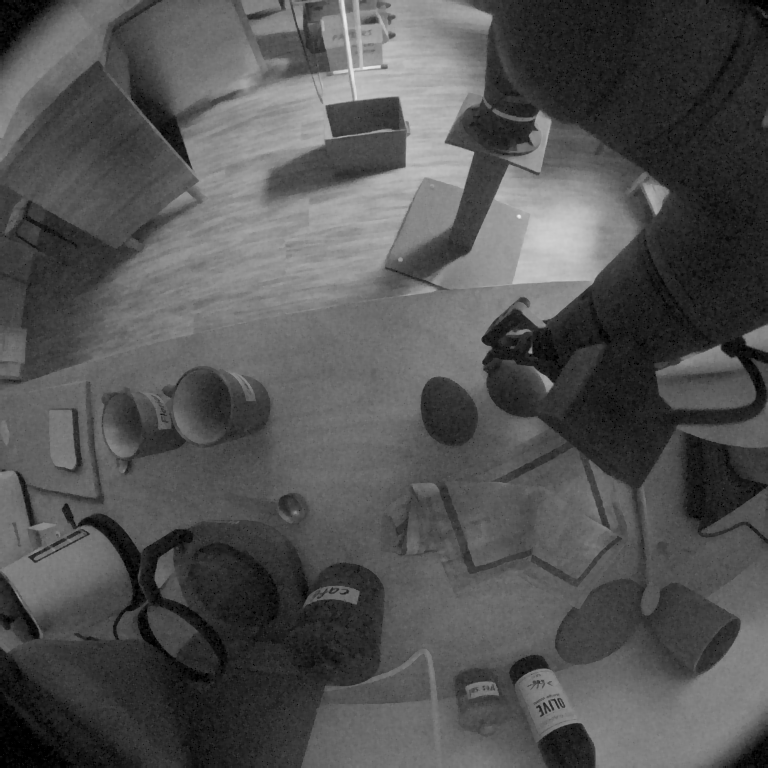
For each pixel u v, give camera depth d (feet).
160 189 3.256
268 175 4.093
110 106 1.704
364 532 1.132
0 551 0.737
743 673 0.473
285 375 1.185
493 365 1.012
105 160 2.238
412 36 4.470
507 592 1.104
